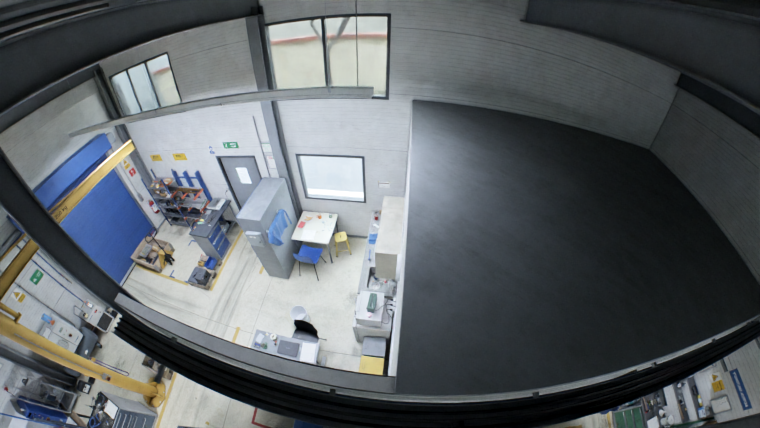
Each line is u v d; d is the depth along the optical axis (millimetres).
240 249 5496
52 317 2066
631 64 2372
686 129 2262
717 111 1580
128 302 1198
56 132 2290
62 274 2574
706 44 438
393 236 3270
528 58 2820
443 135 2720
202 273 4518
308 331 3770
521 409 1011
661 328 1001
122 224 4377
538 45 2654
